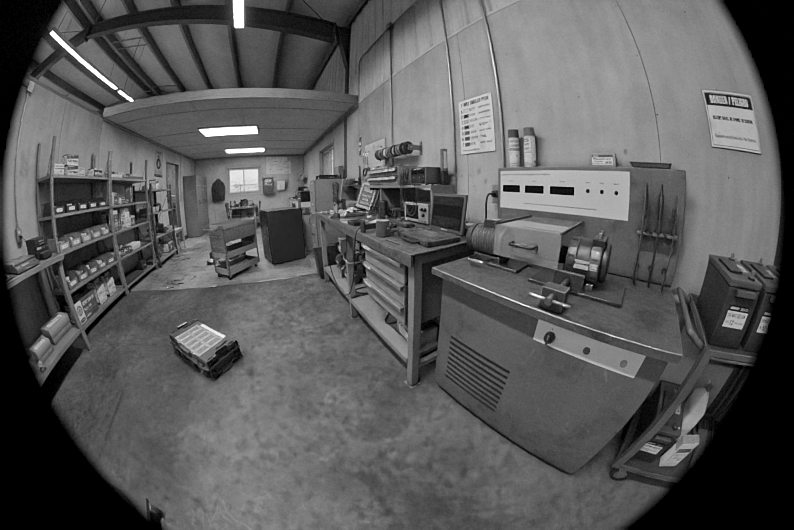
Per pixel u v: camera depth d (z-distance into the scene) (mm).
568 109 851
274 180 7199
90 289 771
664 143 441
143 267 2040
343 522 256
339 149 3929
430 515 299
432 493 415
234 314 1767
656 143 479
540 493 259
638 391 225
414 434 770
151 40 1980
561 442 381
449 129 1631
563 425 407
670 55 261
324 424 810
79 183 772
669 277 393
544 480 319
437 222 1358
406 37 1962
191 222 4860
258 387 980
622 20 405
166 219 3525
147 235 2426
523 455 508
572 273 590
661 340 215
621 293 475
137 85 3111
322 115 3511
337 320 1895
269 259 3373
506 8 967
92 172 915
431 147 1833
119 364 528
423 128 1896
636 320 335
